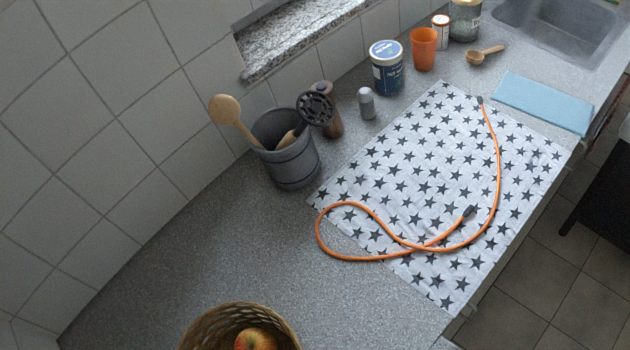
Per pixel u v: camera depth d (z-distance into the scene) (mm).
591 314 1546
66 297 560
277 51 755
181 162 699
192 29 570
